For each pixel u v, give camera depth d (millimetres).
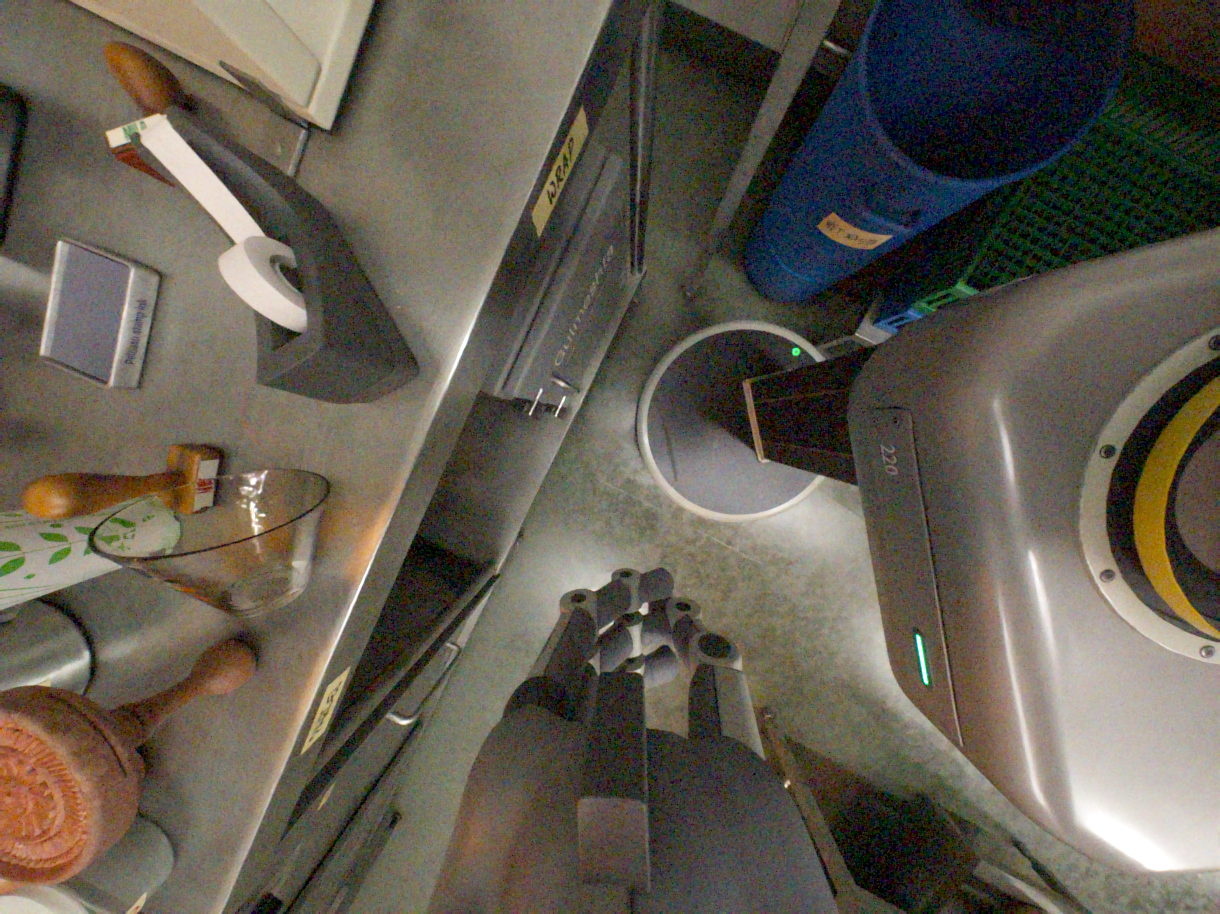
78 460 245
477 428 880
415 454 224
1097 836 125
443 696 1227
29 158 222
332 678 264
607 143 984
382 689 493
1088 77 453
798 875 67
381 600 279
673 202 987
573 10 188
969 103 587
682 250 999
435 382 217
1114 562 113
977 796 1110
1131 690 118
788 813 77
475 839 73
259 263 157
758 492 799
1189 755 119
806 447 564
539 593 1154
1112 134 591
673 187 983
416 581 826
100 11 193
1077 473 112
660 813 65
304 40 182
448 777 1263
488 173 201
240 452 234
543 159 198
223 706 258
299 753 273
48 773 157
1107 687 119
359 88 202
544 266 436
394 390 220
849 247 655
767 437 723
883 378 158
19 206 227
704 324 1017
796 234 710
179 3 143
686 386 785
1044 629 119
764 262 871
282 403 227
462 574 931
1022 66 515
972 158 602
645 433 805
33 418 244
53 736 153
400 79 199
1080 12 449
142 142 148
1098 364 108
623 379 1054
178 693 214
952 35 538
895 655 186
